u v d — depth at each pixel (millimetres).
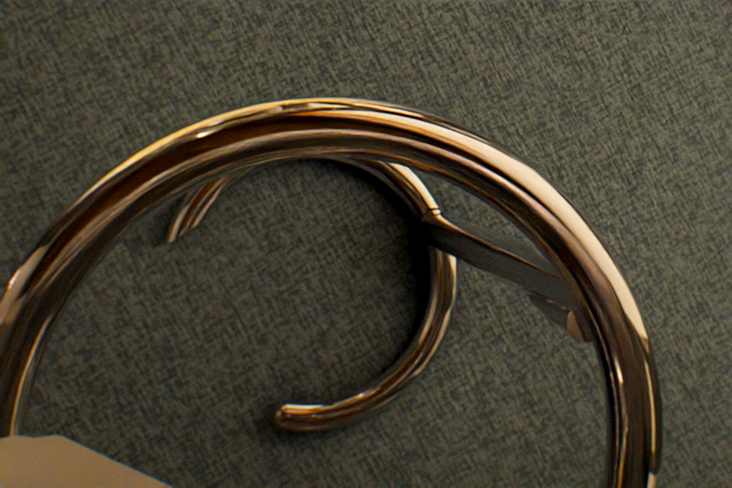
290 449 215
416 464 220
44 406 206
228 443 213
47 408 206
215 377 213
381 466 219
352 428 218
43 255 119
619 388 133
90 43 213
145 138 214
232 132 124
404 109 130
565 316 137
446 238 199
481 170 130
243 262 216
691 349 234
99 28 213
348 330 219
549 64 232
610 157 234
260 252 217
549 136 231
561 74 233
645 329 134
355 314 220
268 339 216
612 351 133
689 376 234
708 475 233
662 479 231
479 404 224
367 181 222
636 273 233
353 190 222
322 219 220
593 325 133
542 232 132
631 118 235
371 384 216
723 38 241
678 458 232
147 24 216
